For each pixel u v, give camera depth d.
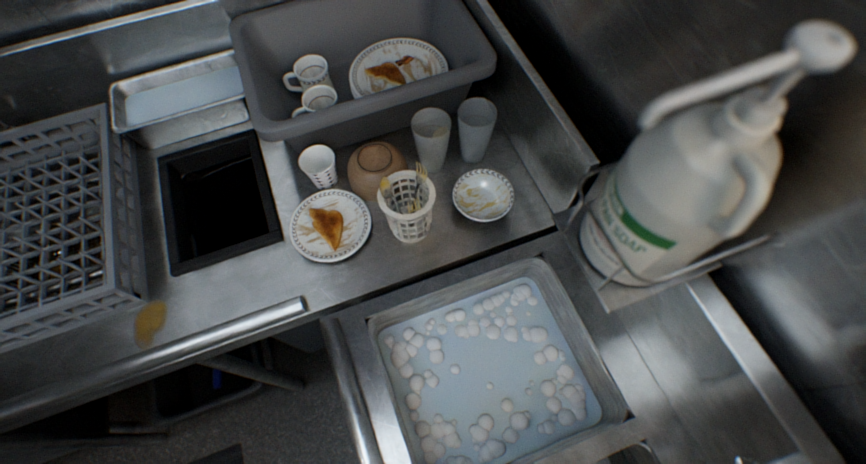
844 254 0.446
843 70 0.391
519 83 0.867
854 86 0.387
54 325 0.818
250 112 0.857
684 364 0.671
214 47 1.047
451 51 1.062
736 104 0.375
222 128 1.067
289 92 1.109
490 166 0.990
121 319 0.852
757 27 0.451
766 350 0.588
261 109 0.866
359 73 1.078
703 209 0.413
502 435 0.858
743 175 0.371
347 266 0.889
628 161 0.466
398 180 0.842
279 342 1.678
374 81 1.073
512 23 0.955
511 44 0.858
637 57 0.629
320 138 0.950
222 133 1.060
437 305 0.955
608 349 0.798
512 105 0.936
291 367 1.634
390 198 0.871
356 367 0.797
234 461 1.489
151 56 1.009
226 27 1.015
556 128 0.787
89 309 0.807
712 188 0.398
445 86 0.897
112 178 0.899
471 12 0.972
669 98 0.296
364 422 0.731
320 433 1.527
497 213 0.902
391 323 0.947
